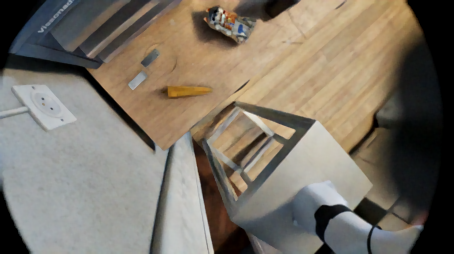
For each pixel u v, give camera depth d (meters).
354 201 0.673
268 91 1.490
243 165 1.578
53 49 0.268
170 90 0.487
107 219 0.241
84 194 0.237
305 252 0.679
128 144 0.461
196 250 0.341
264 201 0.595
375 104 1.712
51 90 0.324
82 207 0.219
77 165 0.262
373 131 1.752
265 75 1.460
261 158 1.595
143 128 0.523
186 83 0.520
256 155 1.427
